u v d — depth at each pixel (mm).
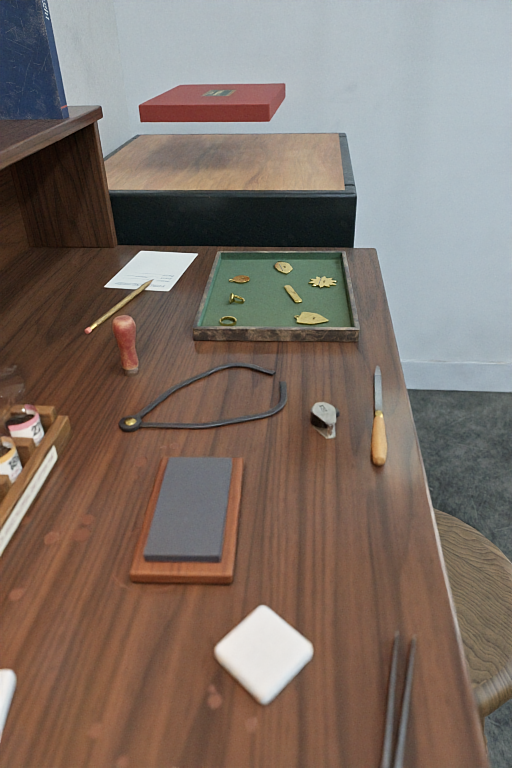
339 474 494
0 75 747
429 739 316
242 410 577
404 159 1570
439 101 1487
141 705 335
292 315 738
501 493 1528
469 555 766
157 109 1077
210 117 1072
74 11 1216
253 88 1248
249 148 1347
